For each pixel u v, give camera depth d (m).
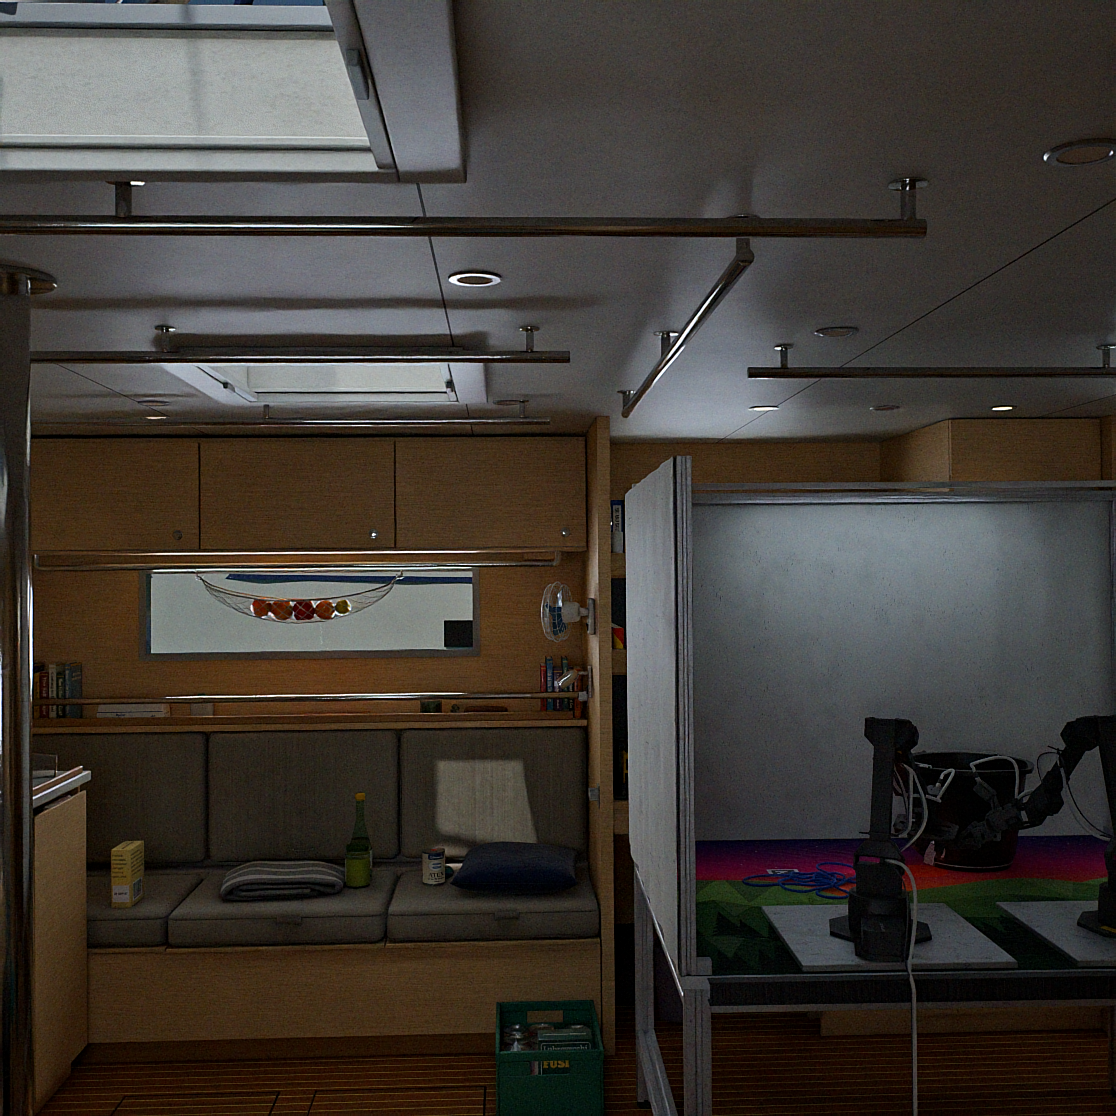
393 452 4.245
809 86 1.238
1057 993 2.326
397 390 3.208
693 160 1.458
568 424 4.053
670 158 1.450
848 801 3.521
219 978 3.766
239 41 1.364
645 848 2.935
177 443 4.212
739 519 3.522
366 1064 3.766
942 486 3.325
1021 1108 3.419
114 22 1.347
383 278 2.027
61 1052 3.493
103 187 1.540
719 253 1.886
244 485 4.221
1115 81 1.232
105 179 1.390
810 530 3.526
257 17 1.354
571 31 1.107
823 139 1.391
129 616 4.481
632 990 4.271
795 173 1.509
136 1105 3.489
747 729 3.517
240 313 2.289
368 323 2.390
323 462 4.234
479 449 4.259
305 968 3.779
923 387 3.297
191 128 1.361
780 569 3.526
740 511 3.522
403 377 3.213
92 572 4.473
